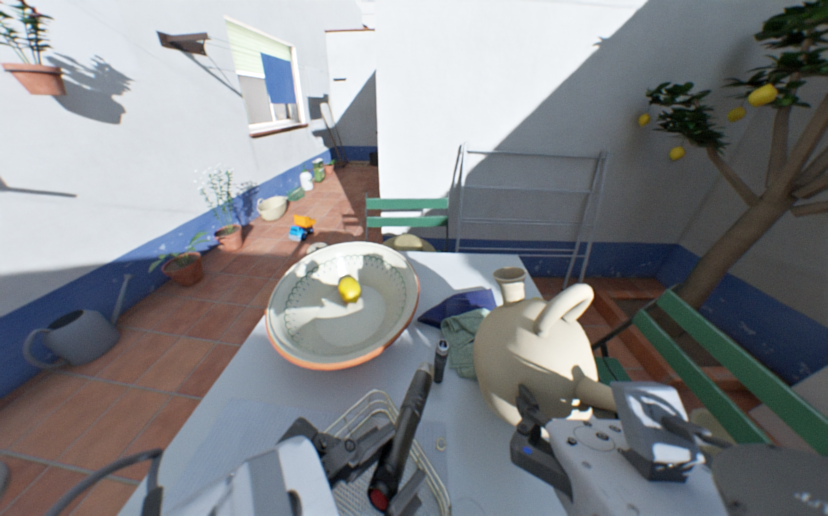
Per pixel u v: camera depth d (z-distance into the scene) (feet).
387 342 1.204
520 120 3.691
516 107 3.605
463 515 0.801
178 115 4.754
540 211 4.417
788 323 2.908
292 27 8.948
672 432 0.345
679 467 0.340
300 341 1.290
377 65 3.454
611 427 0.492
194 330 3.614
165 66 4.383
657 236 4.528
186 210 5.067
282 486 0.231
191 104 5.042
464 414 1.132
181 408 2.588
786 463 0.201
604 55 3.167
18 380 2.603
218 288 4.553
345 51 12.438
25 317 2.680
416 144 3.984
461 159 4.055
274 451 0.259
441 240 4.844
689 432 0.319
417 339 1.558
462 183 3.934
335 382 1.268
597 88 3.378
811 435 0.925
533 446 0.542
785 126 2.377
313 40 10.831
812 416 0.930
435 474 0.753
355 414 1.122
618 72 3.251
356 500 0.816
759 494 0.185
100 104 3.408
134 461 0.287
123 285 3.593
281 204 7.540
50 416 2.366
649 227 4.440
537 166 4.019
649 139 3.658
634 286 4.806
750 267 3.370
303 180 9.961
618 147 3.761
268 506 0.208
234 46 6.404
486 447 1.000
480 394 1.223
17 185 2.609
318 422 1.078
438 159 4.080
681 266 4.455
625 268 4.962
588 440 0.457
